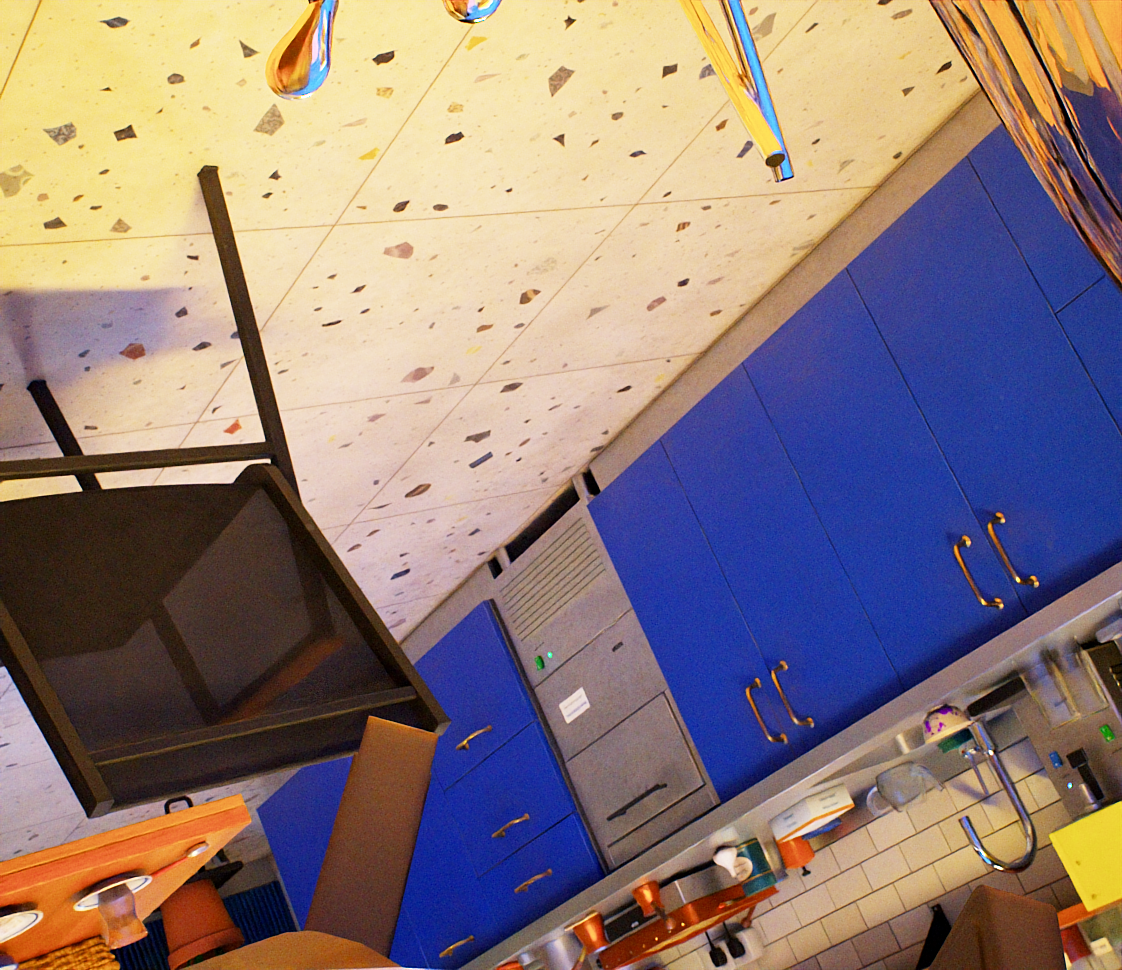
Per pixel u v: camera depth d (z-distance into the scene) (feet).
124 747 6.334
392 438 12.058
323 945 0.267
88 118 7.518
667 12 8.603
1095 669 11.575
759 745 12.881
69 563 6.934
